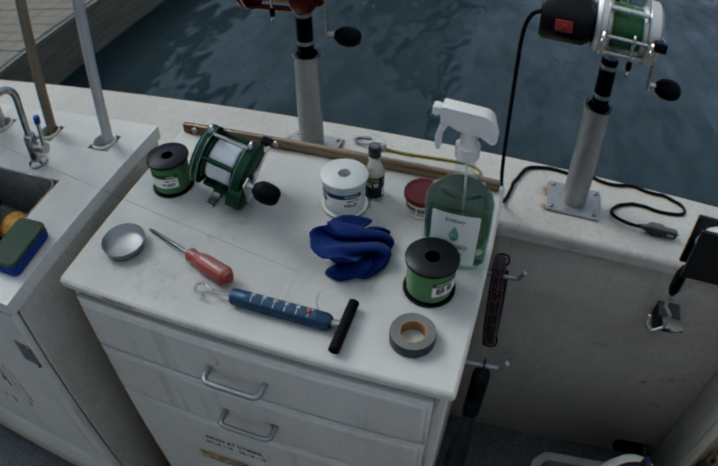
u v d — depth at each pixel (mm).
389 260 941
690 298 1130
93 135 1205
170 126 1359
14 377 1132
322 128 1245
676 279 668
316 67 1134
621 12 775
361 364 824
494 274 1035
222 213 1040
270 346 846
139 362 1026
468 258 926
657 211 1146
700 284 1097
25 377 1096
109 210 1126
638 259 1074
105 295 908
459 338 854
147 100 1447
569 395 1471
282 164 1136
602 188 1202
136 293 910
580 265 1171
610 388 1404
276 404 965
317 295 911
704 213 1151
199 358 926
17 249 921
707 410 1231
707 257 618
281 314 863
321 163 1137
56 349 1031
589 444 1604
